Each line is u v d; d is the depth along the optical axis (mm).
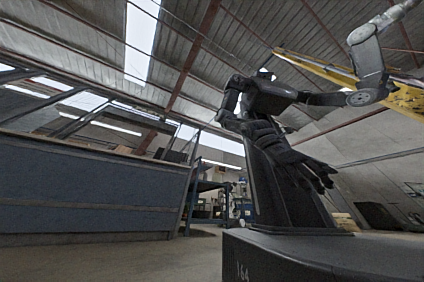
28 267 547
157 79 6221
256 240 206
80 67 5755
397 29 4575
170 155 2010
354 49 456
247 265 183
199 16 4313
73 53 5267
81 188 1111
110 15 4302
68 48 5016
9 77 1485
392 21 359
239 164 8356
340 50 5151
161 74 5987
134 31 4622
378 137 5626
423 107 505
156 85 6402
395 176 4760
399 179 4655
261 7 4132
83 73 5964
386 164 5077
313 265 110
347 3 4062
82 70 5848
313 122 8599
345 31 4649
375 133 5768
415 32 4644
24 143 1116
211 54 5122
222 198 5760
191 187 2615
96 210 1068
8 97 1395
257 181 407
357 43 443
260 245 175
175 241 1166
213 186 2434
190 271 575
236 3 4056
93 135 5029
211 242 1189
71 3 4072
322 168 215
